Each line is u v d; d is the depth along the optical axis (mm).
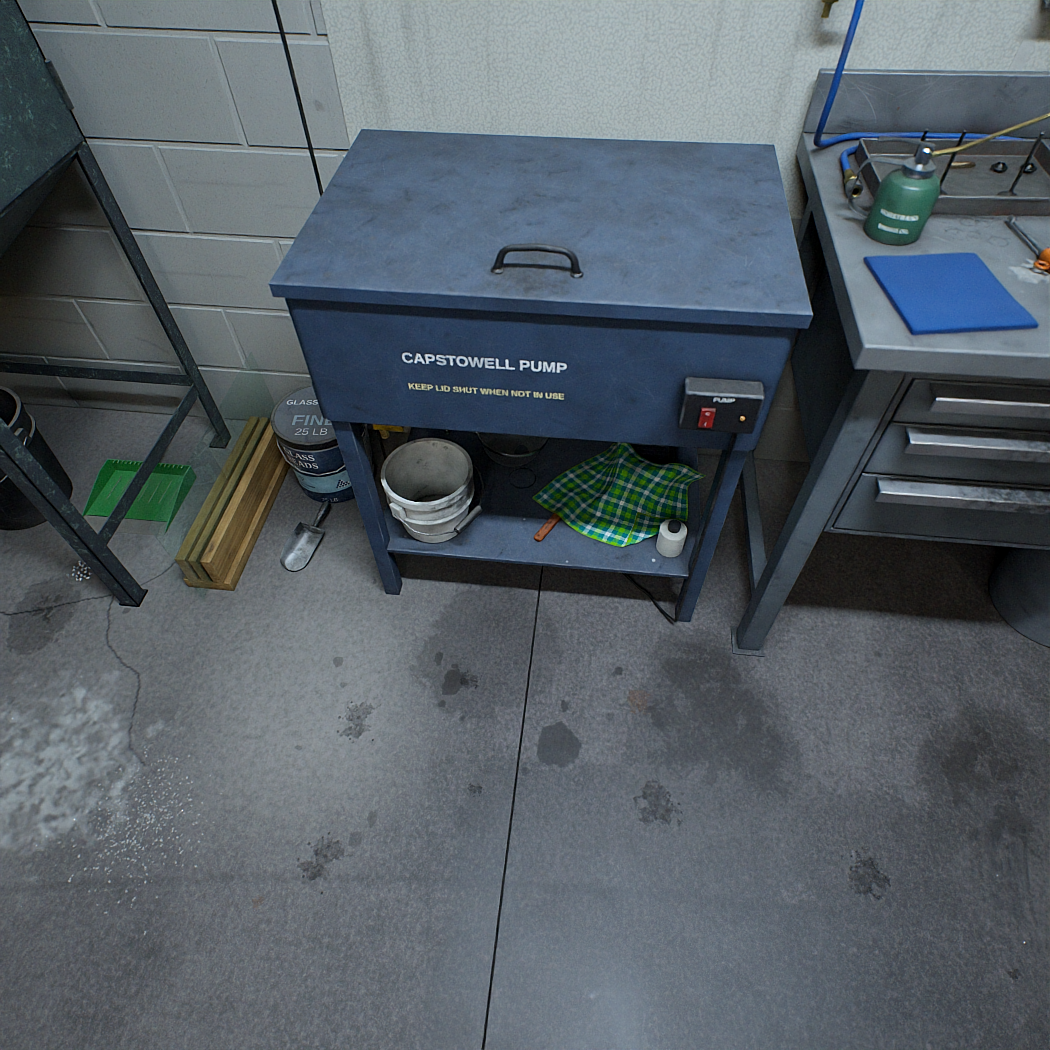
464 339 1083
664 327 1024
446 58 1301
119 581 1643
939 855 1355
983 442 1041
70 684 1599
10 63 1236
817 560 1790
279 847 1376
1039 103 1223
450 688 1580
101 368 1927
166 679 1603
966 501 1128
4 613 1719
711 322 999
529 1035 1187
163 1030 1199
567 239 1102
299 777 1460
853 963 1247
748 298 996
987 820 1394
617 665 1611
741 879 1331
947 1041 1179
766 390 1093
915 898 1309
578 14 1224
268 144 1467
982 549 1806
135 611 1718
